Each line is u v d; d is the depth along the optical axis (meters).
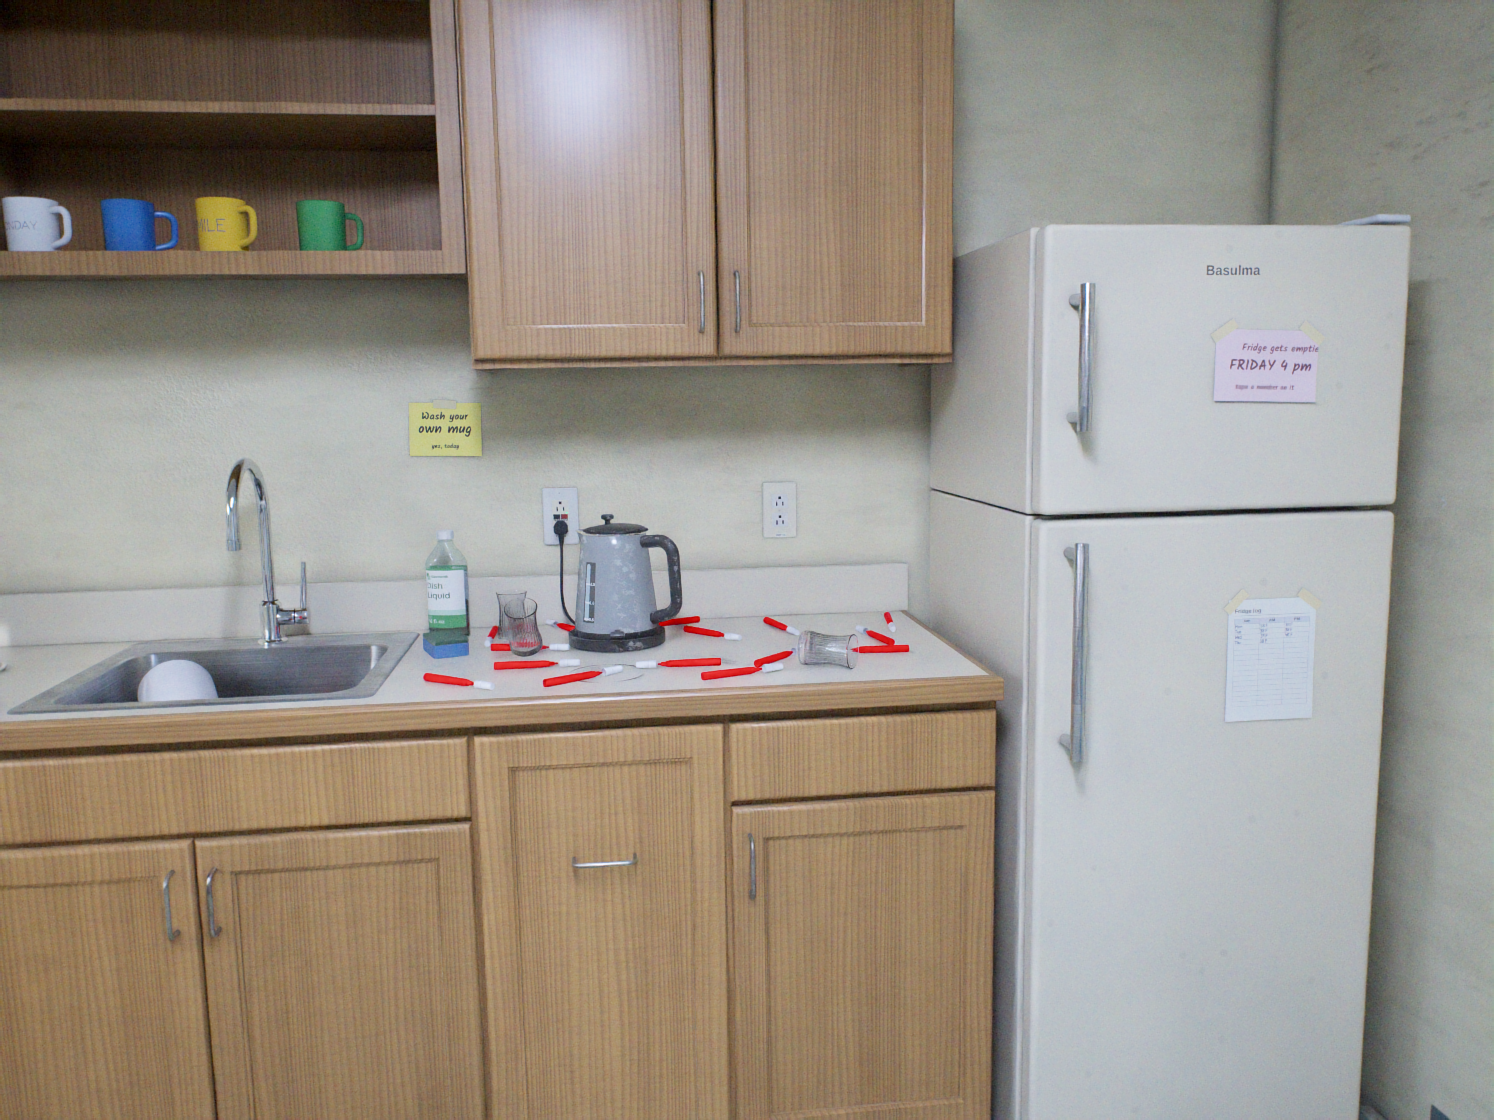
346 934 1.813
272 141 2.120
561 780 1.823
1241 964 1.945
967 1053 1.968
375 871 1.805
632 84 1.946
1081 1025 1.922
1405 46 2.033
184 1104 1.809
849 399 2.400
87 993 1.774
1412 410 2.046
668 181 1.974
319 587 2.296
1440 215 1.962
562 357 1.987
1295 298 1.801
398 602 2.320
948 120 2.013
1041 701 1.839
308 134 2.070
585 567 2.118
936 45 1.993
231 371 2.241
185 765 1.741
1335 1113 2.007
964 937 1.941
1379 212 2.114
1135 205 2.422
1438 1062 2.035
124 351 2.211
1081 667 1.772
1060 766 1.856
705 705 1.815
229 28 2.154
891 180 2.021
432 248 2.250
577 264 1.973
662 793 1.847
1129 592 1.831
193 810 1.752
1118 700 1.853
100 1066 1.792
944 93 2.006
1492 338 1.857
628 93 1.947
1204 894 1.919
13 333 2.183
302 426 2.271
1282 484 1.839
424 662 2.042
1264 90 2.424
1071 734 1.795
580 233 1.967
